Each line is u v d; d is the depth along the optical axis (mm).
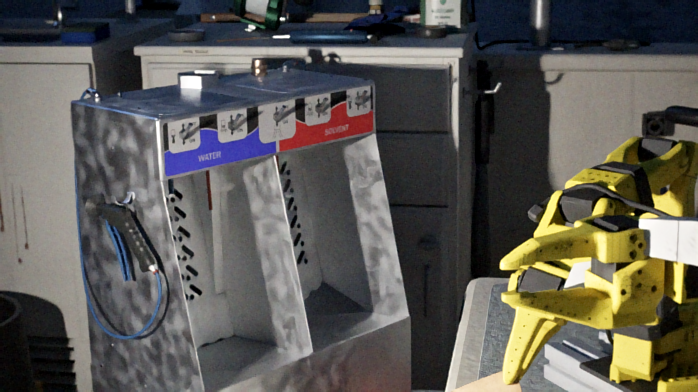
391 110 2232
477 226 2390
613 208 951
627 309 714
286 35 2383
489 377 932
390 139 2248
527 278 922
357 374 1919
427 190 2261
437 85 2204
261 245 1888
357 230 2046
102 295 1844
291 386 1812
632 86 2599
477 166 2366
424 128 2235
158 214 1685
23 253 2353
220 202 1943
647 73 2586
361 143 1996
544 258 702
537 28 2656
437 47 2195
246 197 1892
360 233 2042
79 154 1810
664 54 2549
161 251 1698
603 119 2629
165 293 1712
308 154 2100
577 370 1198
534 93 2640
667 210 1057
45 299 2371
